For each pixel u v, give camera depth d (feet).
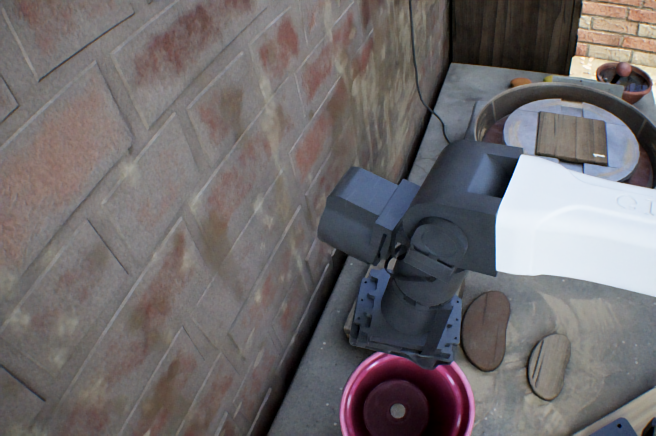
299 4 1.918
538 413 2.019
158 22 1.212
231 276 1.809
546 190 0.911
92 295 1.172
